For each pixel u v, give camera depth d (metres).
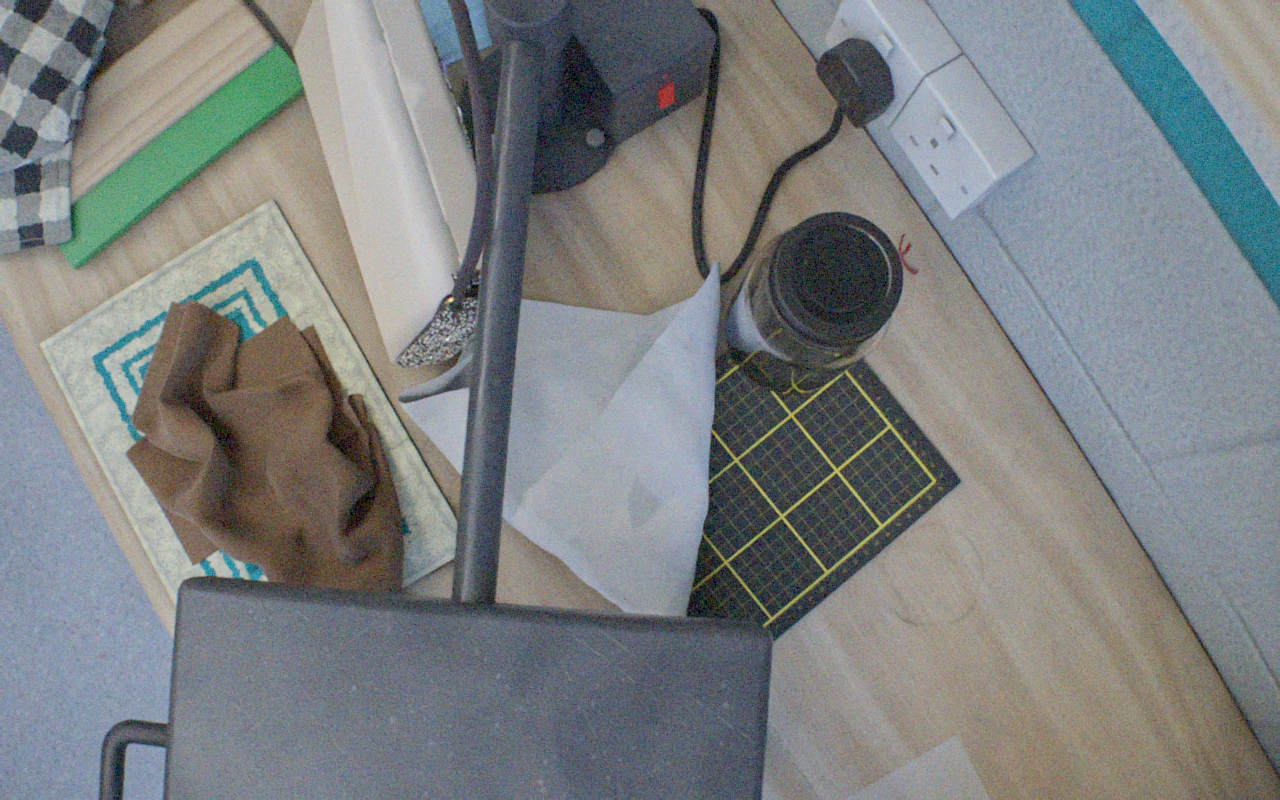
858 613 0.771
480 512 0.595
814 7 0.781
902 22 0.637
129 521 0.769
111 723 1.554
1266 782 0.759
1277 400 0.542
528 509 0.756
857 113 0.683
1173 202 0.535
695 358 0.759
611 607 0.768
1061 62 0.555
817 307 0.612
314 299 0.789
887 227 0.809
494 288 0.612
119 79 0.794
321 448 0.733
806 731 0.759
